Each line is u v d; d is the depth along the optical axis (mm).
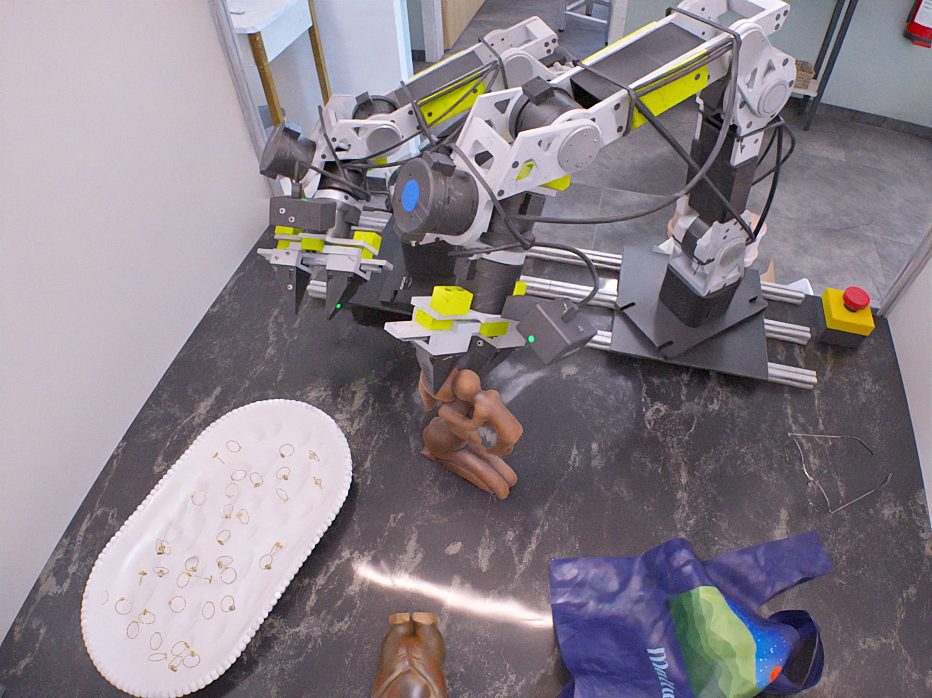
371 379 810
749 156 582
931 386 700
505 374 809
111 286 691
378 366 824
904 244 2197
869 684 535
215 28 766
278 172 692
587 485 701
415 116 677
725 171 594
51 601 614
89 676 563
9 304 546
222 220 895
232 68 818
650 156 2588
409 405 781
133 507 693
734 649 509
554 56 694
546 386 794
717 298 768
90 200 628
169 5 667
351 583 633
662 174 2497
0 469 564
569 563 628
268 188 1000
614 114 454
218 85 807
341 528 675
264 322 884
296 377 816
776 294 873
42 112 533
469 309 532
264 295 921
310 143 693
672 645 554
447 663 578
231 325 883
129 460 736
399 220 476
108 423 727
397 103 715
